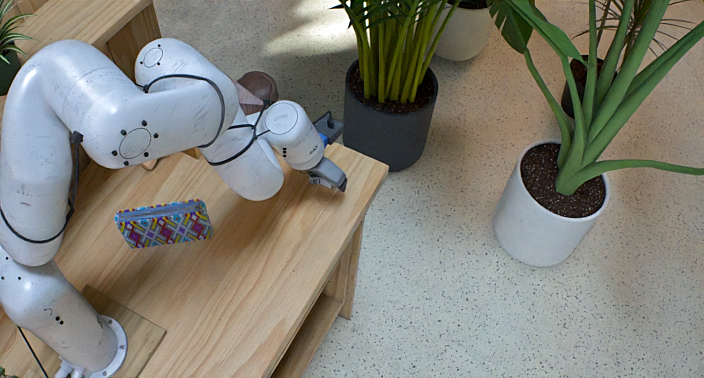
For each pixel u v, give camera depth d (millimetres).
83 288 982
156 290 997
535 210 1773
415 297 1952
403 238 2079
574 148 1599
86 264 1022
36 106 538
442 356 1837
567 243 1856
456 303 1940
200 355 934
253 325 965
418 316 1914
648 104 2503
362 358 1832
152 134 541
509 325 1895
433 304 1938
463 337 1873
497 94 2492
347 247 1446
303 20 2748
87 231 1061
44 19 822
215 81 590
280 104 859
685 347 1834
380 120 1975
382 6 1538
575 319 1905
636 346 1844
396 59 1789
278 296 996
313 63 2575
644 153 2330
